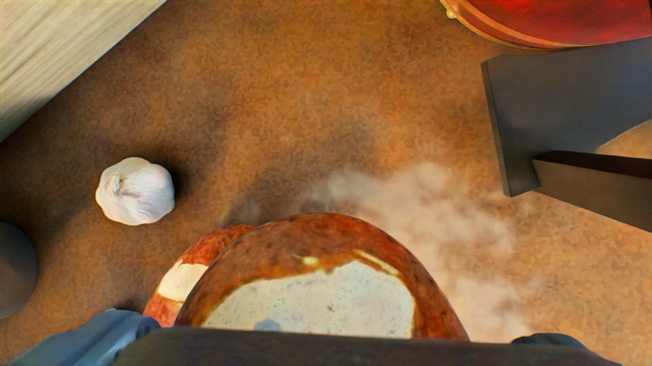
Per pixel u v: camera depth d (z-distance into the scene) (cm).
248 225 27.9
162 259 31.9
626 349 25.0
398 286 9.0
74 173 34.4
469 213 27.7
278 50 31.7
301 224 9.8
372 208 29.0
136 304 32.0
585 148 22.8
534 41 21.1
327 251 9.1
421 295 9.3
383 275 9.1
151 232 32.4
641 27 15.5
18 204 35.2
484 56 28.5
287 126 30.9
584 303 25.7
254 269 8.9
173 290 26.5
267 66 31.8
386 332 8.3
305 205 30.0
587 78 22.6
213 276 9.4
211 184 31.7
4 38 28.4
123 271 32.5
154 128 33.3
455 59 28.9
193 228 31.7
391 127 29.3
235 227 27.6
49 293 33.7
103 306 32.6
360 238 9.6
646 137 25.9
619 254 25.6
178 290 26.3
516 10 17.2
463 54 28.8
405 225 28.4
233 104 32.0
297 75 31.2
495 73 22.9
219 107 32.3
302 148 30.5
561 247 26.3
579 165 17.8
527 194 27.0
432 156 28.5
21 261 32.8
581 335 25.6
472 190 27.8
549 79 22.7
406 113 29.2
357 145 29.7
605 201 16.7
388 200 28.9
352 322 8.2
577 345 8.5
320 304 8.3
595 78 22.5
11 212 35.3
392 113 29.4
